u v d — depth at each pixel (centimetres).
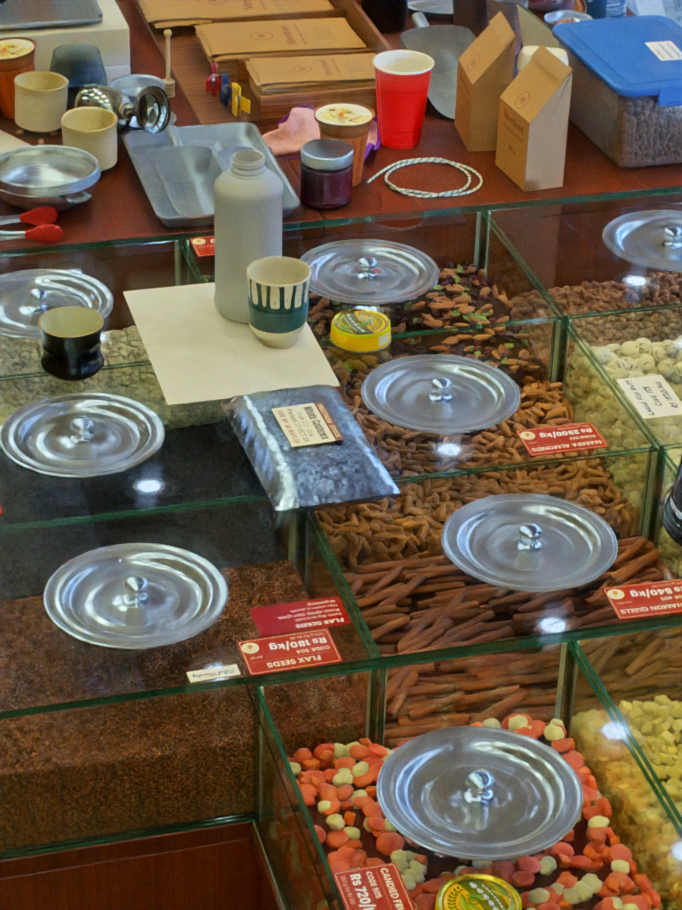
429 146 328.7
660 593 232.4
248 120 333.3
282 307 270.6
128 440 257.5
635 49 326.7
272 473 242.3
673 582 234.2
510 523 244.6
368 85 338.5
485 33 327.1
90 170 311.1
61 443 256.4
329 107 314.2
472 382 271.0
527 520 245.3
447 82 349.6
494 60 320.0
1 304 285.1
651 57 324.2
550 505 246.2
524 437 258.5
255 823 228.3
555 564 238.0
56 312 268.7
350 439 246.7
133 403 262.8
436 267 294.6
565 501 246.8
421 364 272.8
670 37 331.2
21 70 328.1
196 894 232.9
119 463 251.4
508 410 263.6
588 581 233.8
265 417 250.4
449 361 273.3
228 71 347.8
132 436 258.4
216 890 233.3
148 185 314.2
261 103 332.2
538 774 208.3
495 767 209.1
